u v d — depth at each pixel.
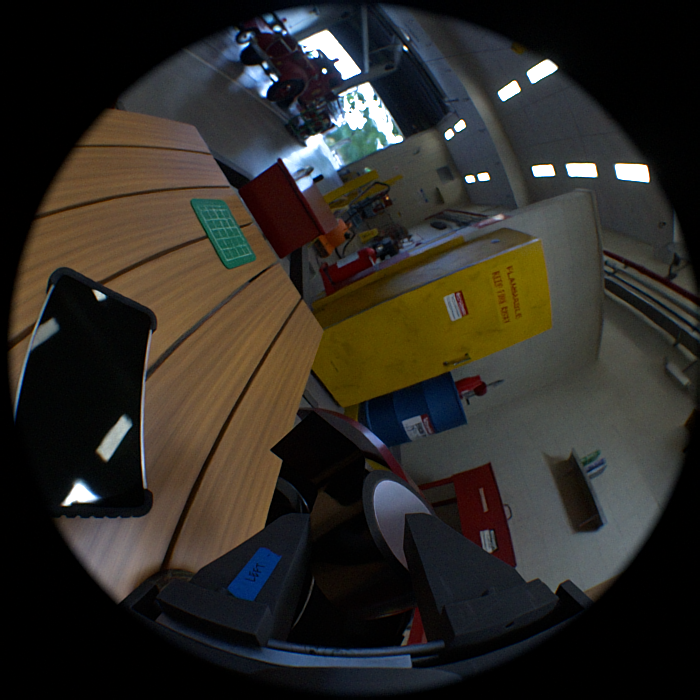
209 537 0.208
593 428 1.510
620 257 2.449
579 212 1.229
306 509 0.400
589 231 1.288
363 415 1.914
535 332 1.356
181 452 0.233
